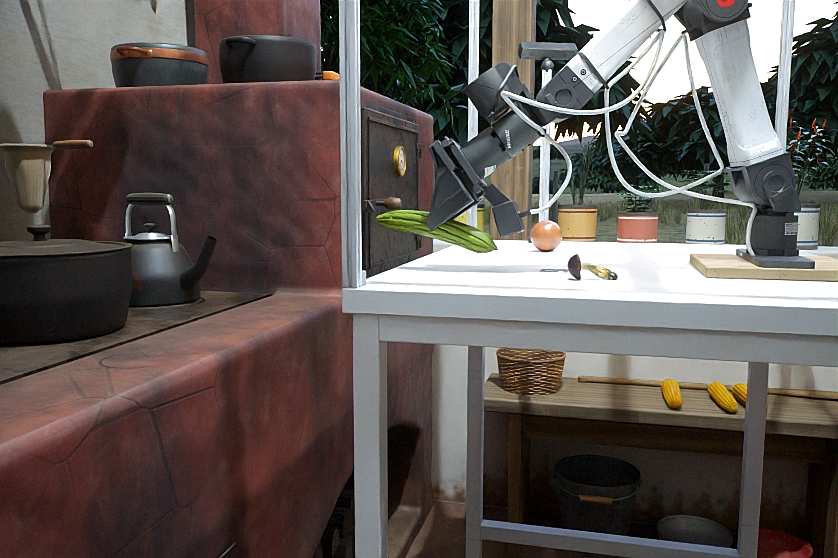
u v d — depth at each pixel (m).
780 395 2.027
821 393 1.994
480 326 0.874
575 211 2.200
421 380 2.156
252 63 1.581
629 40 1.015
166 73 1.674
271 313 1.305
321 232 1.504
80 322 1.063
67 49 1.700
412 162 1.874
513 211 1.032
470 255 1.324
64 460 0.716
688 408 1.907
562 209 2.227
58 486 0.709
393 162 1.707
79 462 0.737
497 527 1.741
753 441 1.570
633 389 2.084
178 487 0.913
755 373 1.552
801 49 24.124
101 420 0.767
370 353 0.913
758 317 0.785
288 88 1.482
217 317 1.265
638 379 2.124
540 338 0.857
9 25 1.533
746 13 1.000
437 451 2.371
